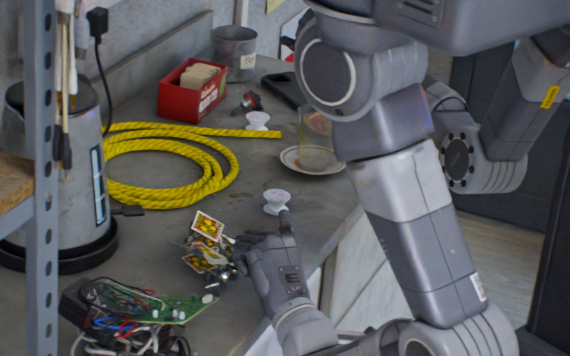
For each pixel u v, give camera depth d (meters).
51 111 1.145
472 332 1.178
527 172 3.690
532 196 3.699
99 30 1.874
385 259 2.121
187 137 2.001
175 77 2.117
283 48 2.806
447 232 1.187
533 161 3.668
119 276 1.618
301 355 1.481
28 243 1.232
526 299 3.392
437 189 1.187
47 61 1.115
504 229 3.745
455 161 1.645
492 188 1.646
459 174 1.639
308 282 1.769
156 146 1.956
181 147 1.954
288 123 2.099
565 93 1.556
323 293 1.854
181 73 2.140
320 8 1.128
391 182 1.167
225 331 1.524
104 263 1.644
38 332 1.229
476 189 1.635
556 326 1.291
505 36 1.065
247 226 1.766
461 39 1.029
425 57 1.188
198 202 1.819
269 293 1.528
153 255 1.673
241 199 1.839
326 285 1.846
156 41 2.197
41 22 1.091
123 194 1.807
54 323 1.256
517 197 3.717
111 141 1.960
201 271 1.622
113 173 1.880
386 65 1.142
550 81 1.525
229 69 2.221
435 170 1.188
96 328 1.370
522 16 1.070
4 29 1.759
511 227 3.751
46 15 1.094
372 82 1.143
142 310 1.438
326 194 1.876
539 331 1.310
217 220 1.775
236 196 1.846
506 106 1.569
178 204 1.790
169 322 1.381
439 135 1.700
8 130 1.564
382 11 1.079
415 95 1.186
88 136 1.573
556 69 1.507
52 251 1.214
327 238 1.754
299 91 2.196
